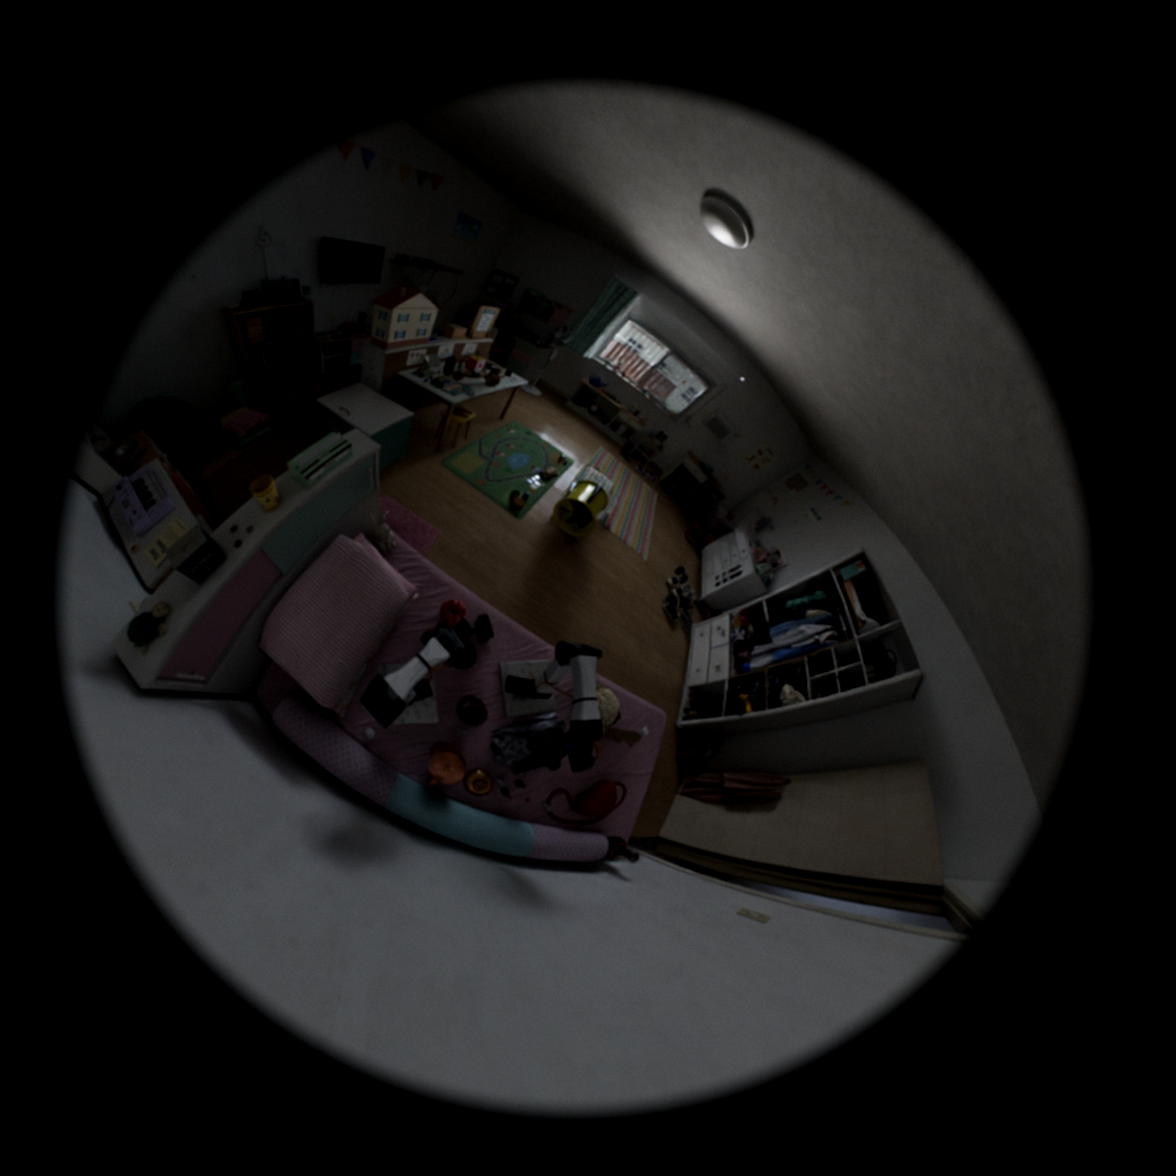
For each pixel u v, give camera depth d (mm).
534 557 2009
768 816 1019
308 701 483
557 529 2256
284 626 404
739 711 1652
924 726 482
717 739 1818
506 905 319
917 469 495
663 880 646
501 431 2384
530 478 2318
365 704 400
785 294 486
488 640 988
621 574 2488
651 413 3376
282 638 389
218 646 233
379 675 408
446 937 153
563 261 1558
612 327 2279
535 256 1510
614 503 2671
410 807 501
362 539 694
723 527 3947
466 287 1778
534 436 2646
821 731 1197
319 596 508
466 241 1004
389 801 475
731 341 1934
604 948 216
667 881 635
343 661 488
